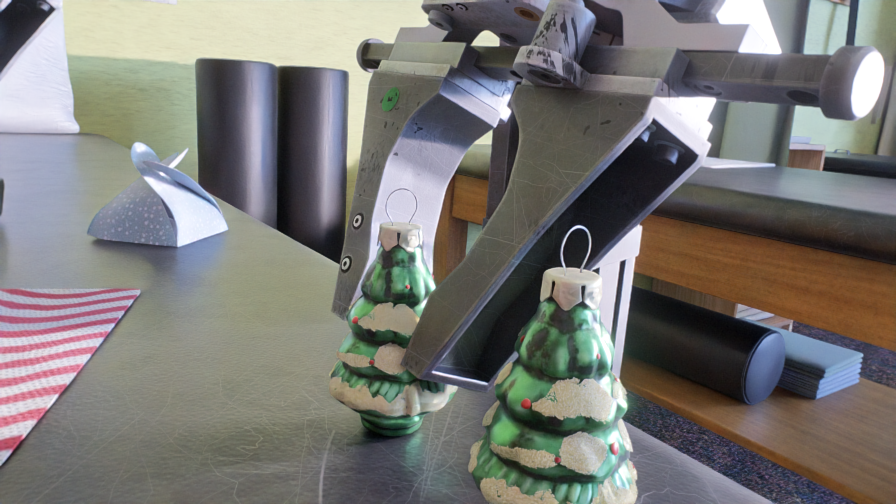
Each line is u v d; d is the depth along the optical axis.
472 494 0.155
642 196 0.152
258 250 0.390
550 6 0.144
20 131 1.124
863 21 3.063
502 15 0.167
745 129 1.926
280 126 1.294
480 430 0.187
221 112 1.177
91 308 0.262
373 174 0.199
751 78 0.123
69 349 0.220
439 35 0.208
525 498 0.127
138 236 0.382
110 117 1.362
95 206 0.490
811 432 1.121
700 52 0.134
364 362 0.167
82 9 1.292
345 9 1.602
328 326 0.265
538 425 0.128
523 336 0.135
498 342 0.172
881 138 3.386
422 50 0.204
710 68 0.131
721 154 1.963
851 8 2.867
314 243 1.330
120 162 0.796
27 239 0.374
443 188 0.211
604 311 0.334
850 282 0.851
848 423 1.165
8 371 0.200
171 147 1.443
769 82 0.121
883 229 0.778
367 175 0.201
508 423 0.133
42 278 0.302
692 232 1.044
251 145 1.205
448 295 0.157
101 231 0.386
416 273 0.170
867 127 3.324
